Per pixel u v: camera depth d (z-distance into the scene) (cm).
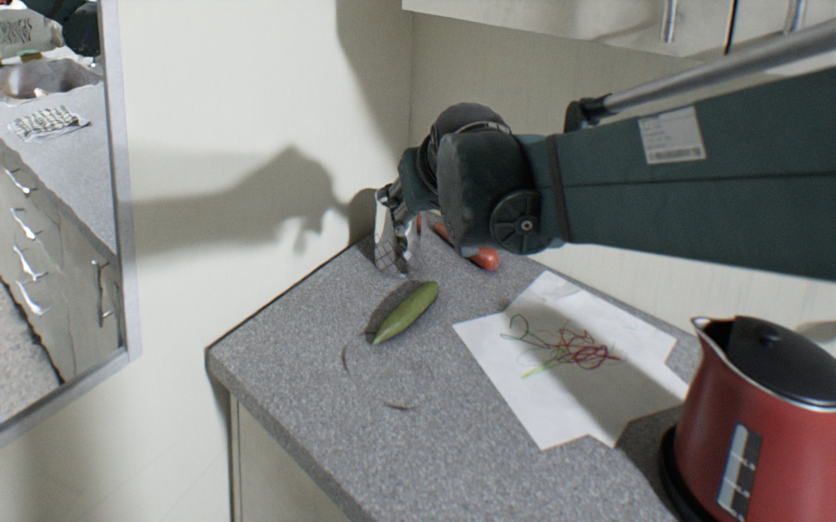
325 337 88.5
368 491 65.6
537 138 48.2
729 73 31.5
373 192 118.1
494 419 74.5
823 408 53.8
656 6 58.7
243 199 89.9
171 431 85.5
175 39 75.9
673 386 79.3
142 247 76.8
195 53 78.7
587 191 36.3
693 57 57.0
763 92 22.3
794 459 54.8
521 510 63.5
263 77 89.3
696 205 26.1
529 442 71.4
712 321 65.1
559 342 87.1
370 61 110.5
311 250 105.1
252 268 93.8
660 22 58.7
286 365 83.2
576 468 68.1
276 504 85.4
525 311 93.6
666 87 36.8
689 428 63.6
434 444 71.2
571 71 96.9
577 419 74.3
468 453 70.0
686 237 26.8
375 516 63.0
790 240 21.0
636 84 89.6
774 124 21.7
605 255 97.1
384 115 117.0
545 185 42.7
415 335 88.8
